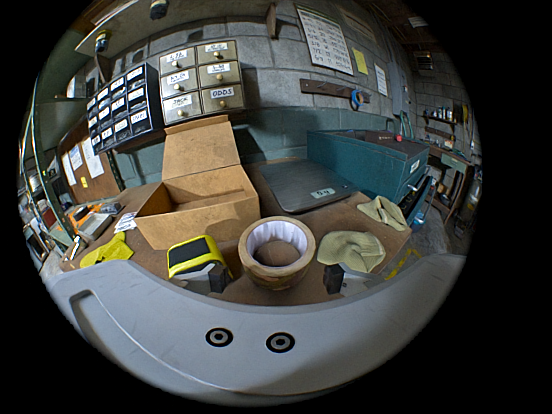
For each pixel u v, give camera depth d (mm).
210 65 311
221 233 208
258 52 443
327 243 166
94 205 448
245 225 212
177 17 239
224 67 321
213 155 356
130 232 233
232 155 359
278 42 427
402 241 105
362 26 326
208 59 301
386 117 696
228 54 305
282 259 170
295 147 654
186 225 188
